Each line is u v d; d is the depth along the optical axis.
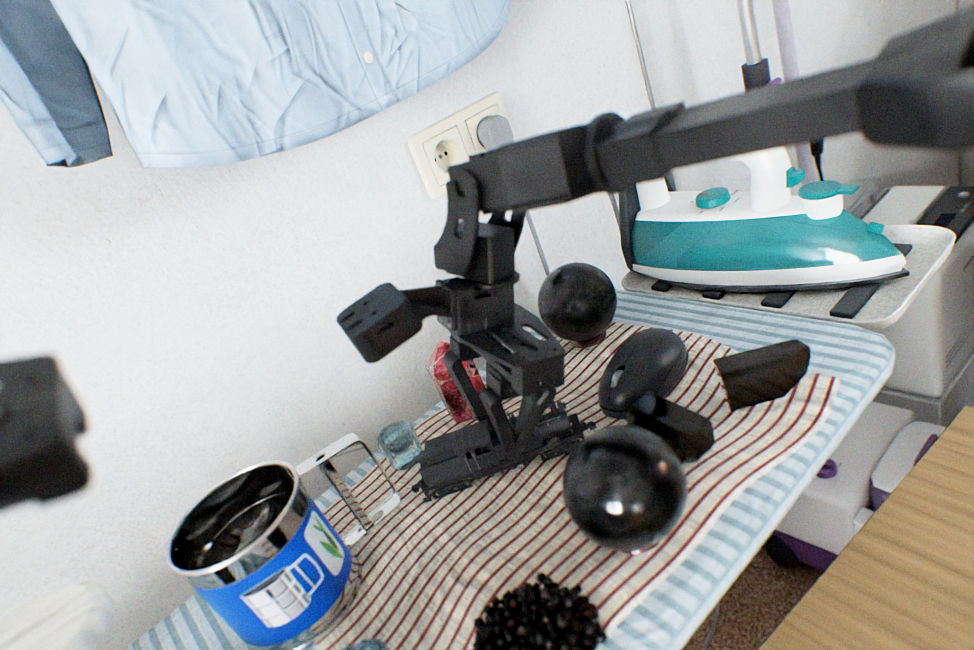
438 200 0.817
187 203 0.640
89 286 0.601
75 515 0.628
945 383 1.273
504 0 0.723
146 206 0.619
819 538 1.239
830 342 0.541
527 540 0.476
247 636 0.456
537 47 0.868
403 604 0.466
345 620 0.472
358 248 0.762
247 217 0.678
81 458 0.197
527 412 0.496
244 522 0.516
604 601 0.409
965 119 0.227
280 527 0.433
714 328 0.618
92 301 0.605
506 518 0.503
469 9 0.673
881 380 0.499
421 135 0.775
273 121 0.573
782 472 0.447
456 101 0.807
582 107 0.936
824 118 0.282
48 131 0.486
